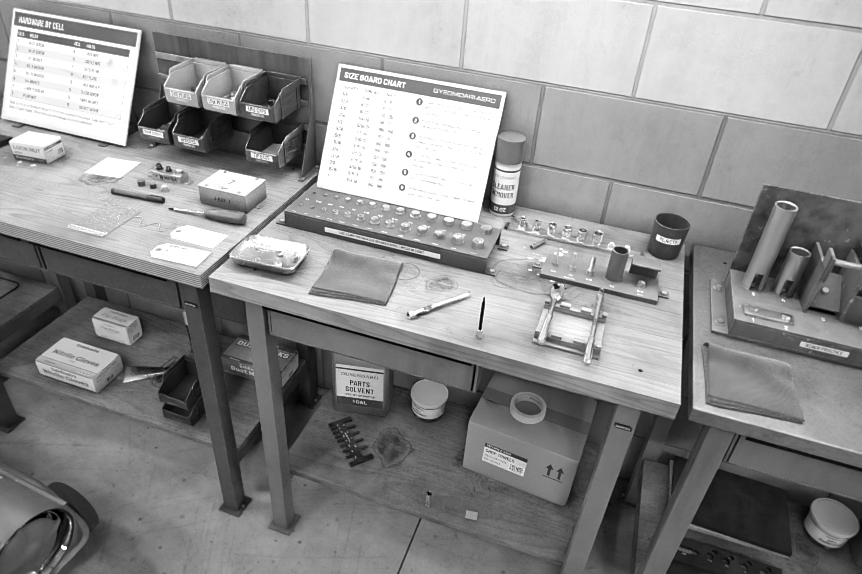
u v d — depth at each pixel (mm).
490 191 1684
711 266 1489
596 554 1860
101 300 2315
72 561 1602
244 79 1671
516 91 1520
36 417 2138
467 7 1453
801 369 1209
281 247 1410
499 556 1835
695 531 1691
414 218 1497
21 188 1576
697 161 1471
